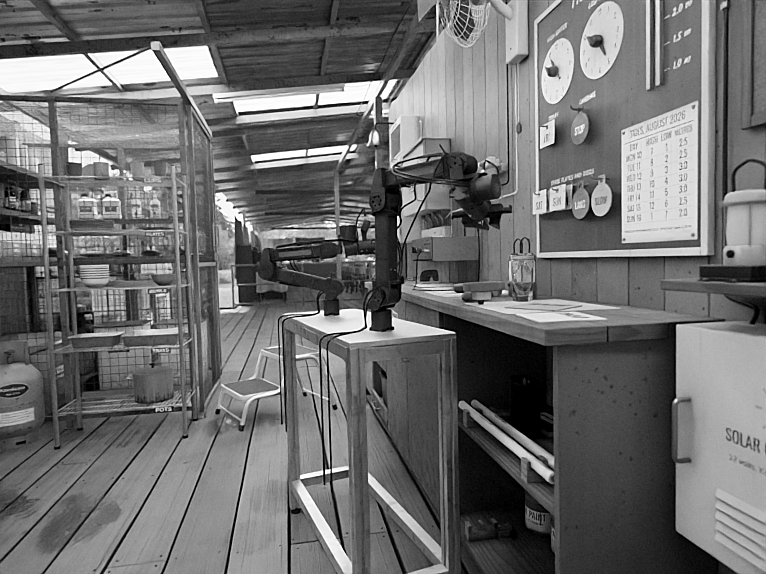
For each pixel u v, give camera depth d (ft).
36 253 11.942
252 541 5.926
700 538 3.113
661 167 3.925
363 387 4.156
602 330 3.284
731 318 3.424
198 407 11.508
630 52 4.233
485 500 5.827
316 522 5.441
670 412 3.464
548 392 5.883
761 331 2.883
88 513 6.711
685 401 3.143
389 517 6.391
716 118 3.486
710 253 3.522
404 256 12.605
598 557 3.408
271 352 10.997
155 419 10.688
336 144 25.136
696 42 3.562
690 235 3.668
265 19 11.984
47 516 6.649
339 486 7.313
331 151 28.525
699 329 3.065
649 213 4.072
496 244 7.190
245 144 23.199
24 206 11.712
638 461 3.434
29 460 8.602
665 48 3.849
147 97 14.866
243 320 28.599
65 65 12.858
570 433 3.328
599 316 3.762
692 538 3.175
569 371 3.307
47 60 12.505
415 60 15.672
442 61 9.272
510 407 4.903
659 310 4.044
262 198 44.104
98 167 9.250
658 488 3.473
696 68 3.569
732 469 2.868
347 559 4.754
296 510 6.530
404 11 12.603
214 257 13.150
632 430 3.414
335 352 4.482
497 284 4.846
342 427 9.876
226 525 6.298
